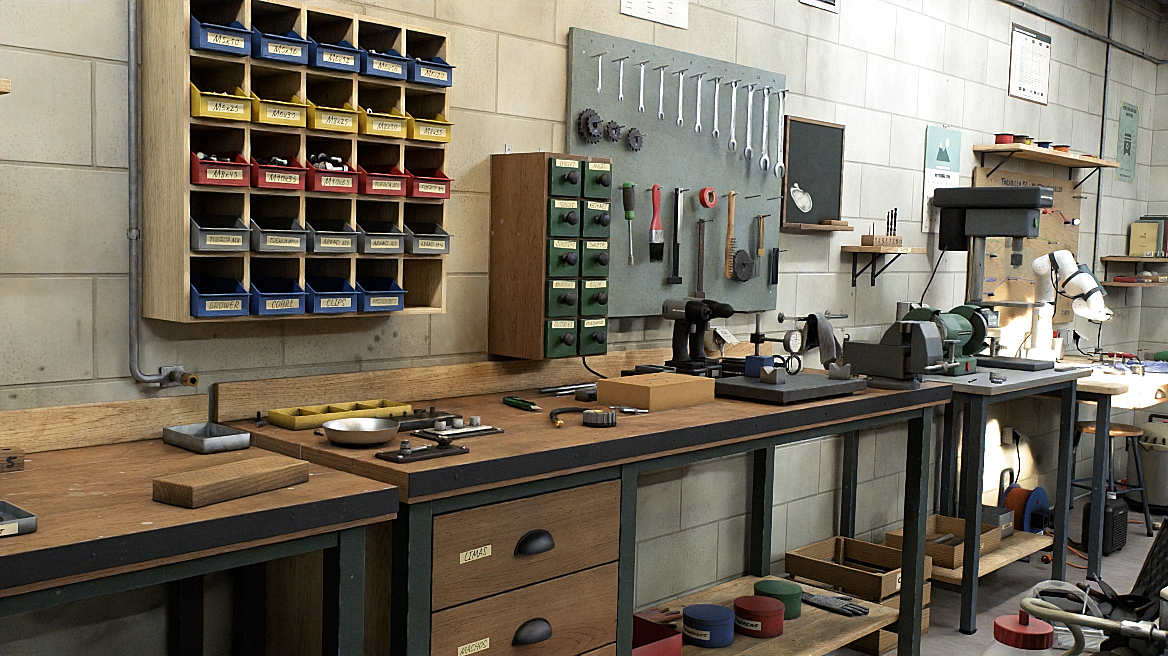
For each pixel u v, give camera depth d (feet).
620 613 7.663
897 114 13.966
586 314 9.133
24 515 5.029
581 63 9.714
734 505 12.026
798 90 12.342
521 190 8.922
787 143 12.151
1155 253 19.930
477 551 6.662
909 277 14.499
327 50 7.234
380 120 7.574
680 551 11.394
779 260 12.313
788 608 10.740
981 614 13.109
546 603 7.126
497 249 9.144
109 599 7.122
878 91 13.591
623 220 10.256
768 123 11.804
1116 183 19.729
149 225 7.022
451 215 8.912
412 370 8.658
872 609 11.133
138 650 7.286
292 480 5.972
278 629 7.591
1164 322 20.868
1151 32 20.453
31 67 6.558
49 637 6.869
